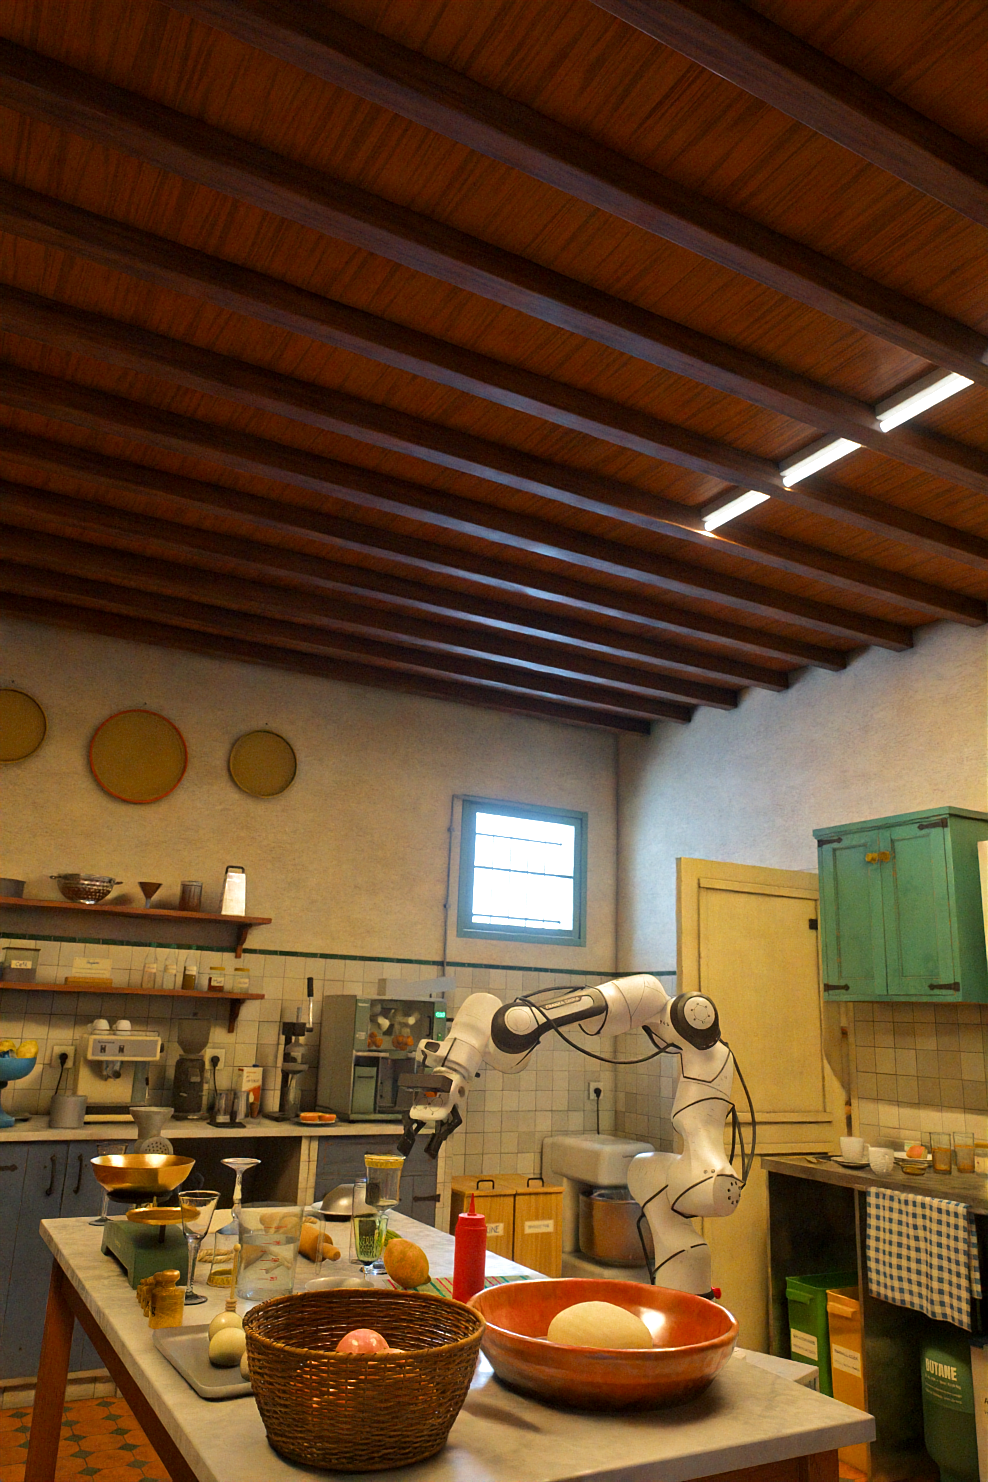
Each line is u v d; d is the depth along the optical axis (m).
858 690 4.663
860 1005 4.376
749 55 1.761
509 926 5.635
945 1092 3.967
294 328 2.523
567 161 1.998
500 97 1.948
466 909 5.532
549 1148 5.330
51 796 4.656
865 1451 3.391
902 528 3.414
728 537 3.530
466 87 1.912
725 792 5.328
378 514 3.618
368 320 2.572
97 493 3.546
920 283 2.403
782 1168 3.781
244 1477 1.163
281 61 1.903
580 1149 5.085
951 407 2.873
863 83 1.884
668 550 3.806
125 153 2.024
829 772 4.736
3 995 4.399
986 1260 3.720
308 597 4.319
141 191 2.221
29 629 4.759
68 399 2.900
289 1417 1.196
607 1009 2.232
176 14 1.821
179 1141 4.598
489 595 4.275
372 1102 4.566
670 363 2.601
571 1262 4.992
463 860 5.574
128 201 2.250
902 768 4.385
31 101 1.915
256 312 2.470
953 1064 3.956
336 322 2.526
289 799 5.184
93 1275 1.997
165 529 3.711
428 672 5.007
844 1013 6.659
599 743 6.173
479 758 5.758
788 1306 3.752
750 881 4.371
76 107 1.924
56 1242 2.263
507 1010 2.152
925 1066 4.060
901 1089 4.138
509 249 2.347
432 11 1.797
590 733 6.157
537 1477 1.192
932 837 3.844
